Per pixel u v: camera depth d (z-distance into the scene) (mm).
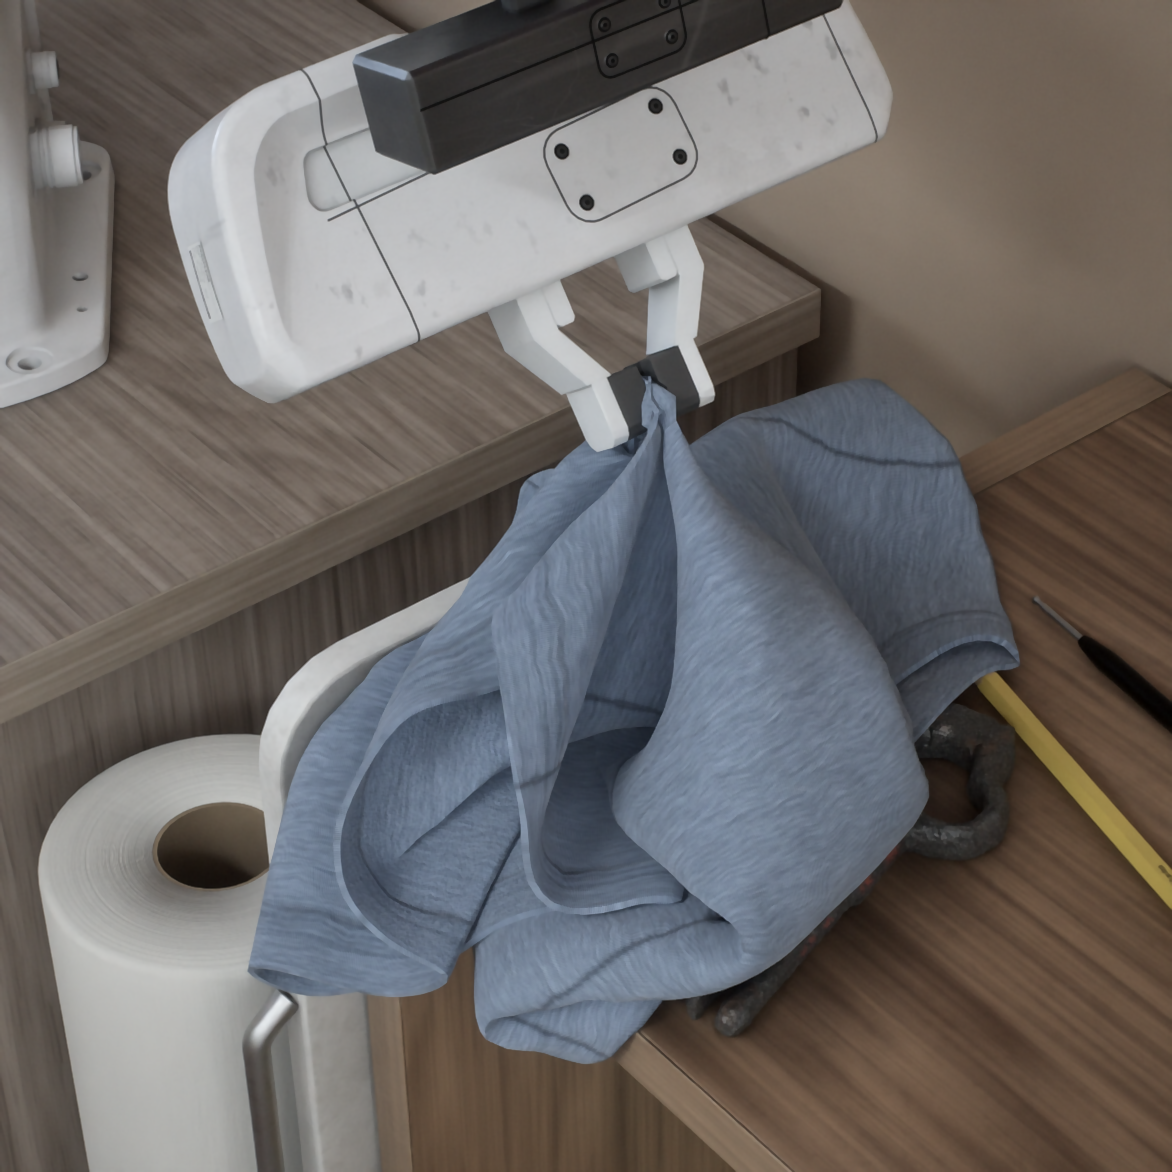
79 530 1013
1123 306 1024
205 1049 932
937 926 801
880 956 793
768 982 774
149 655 1012
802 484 917
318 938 812
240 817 973
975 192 1062
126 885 941
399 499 1035
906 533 921
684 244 800
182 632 999
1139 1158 737
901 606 900
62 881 943
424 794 817
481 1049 932
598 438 798
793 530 886
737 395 1144
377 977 811
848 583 912
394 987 807
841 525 922
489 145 712
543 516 814
